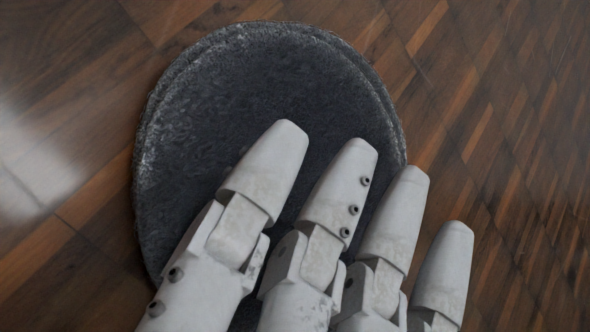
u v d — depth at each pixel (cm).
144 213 13.4
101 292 15.3
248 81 15.8
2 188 13.4
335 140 18.9
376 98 21.0
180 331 5.7
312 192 9.6
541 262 43.0
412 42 28.5
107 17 15.6
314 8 22.5
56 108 14.4
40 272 14.1
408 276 27.8
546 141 44.4
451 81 31.8
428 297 10.0
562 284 47.0
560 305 46.5
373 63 25.7
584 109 53.1
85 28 15.1
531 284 41.3
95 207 15.2
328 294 8.2
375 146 20.9
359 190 9.6
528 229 41.0
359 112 20.2
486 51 35.6
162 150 13.7
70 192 14.7
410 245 10.1
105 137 15.5
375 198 20.6
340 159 9.9
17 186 13.7
